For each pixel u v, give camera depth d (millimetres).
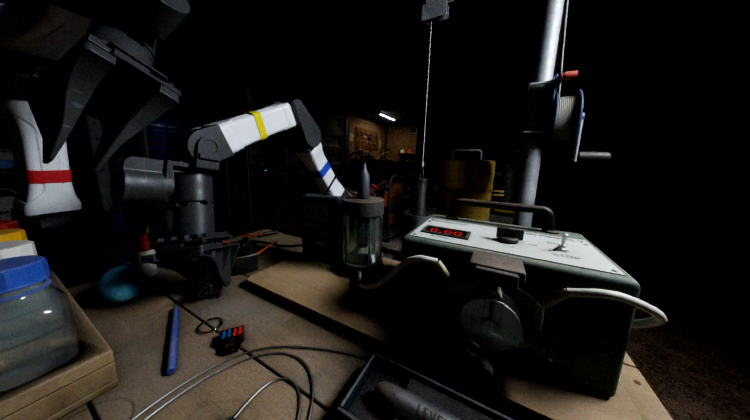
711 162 1902
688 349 1069
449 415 198
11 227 334
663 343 1102
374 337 304
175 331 319
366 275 447
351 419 200
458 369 260
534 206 359
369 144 8180
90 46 206
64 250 442
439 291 301
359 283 393
